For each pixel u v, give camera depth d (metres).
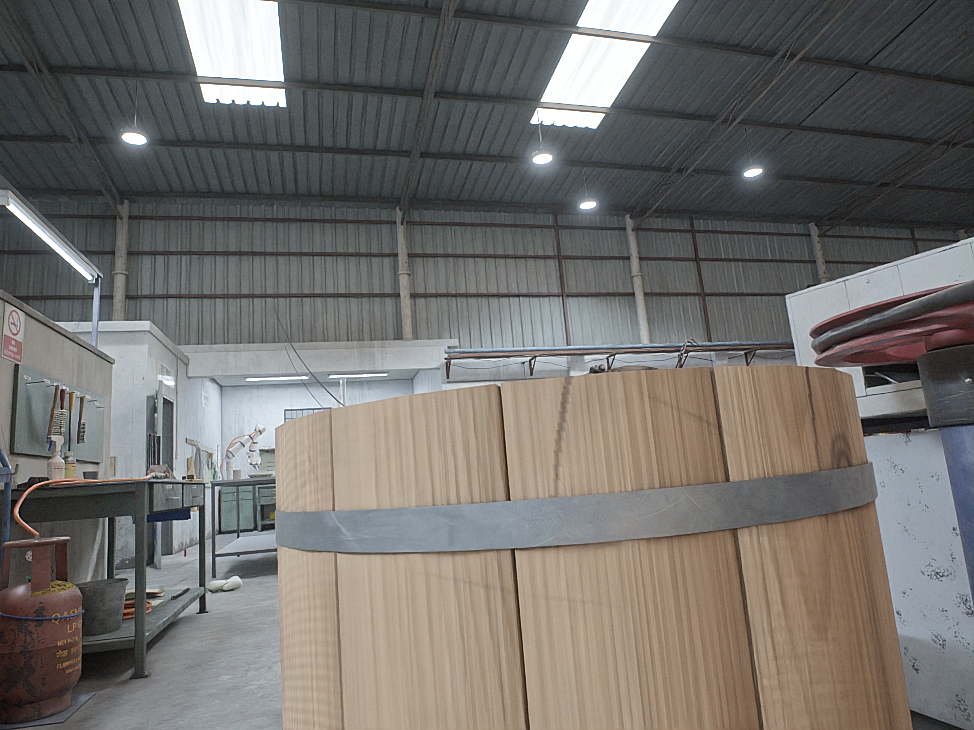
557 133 9.526
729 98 9.044
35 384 2.993
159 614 3.110
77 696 2.358
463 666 0.211
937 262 1.478
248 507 11.911
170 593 3.780
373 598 0.231
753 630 0.207
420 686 0.215
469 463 0.221
